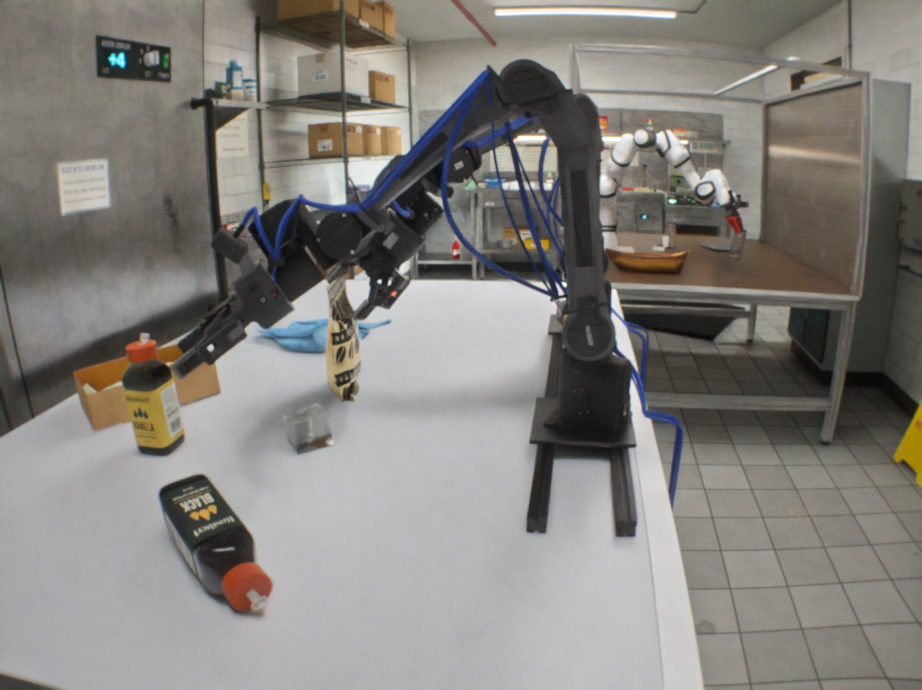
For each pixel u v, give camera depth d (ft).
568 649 1.331
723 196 8.483
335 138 10.034
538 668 1.275
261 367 3.344
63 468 2.131
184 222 4.513
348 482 2.137
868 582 4.901
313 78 9.548
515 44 18.257
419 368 3.287
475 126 2.061
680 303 15.665
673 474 2.467
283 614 1.452
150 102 3.878
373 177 15.995
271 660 1.283
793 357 11.614
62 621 1.305
